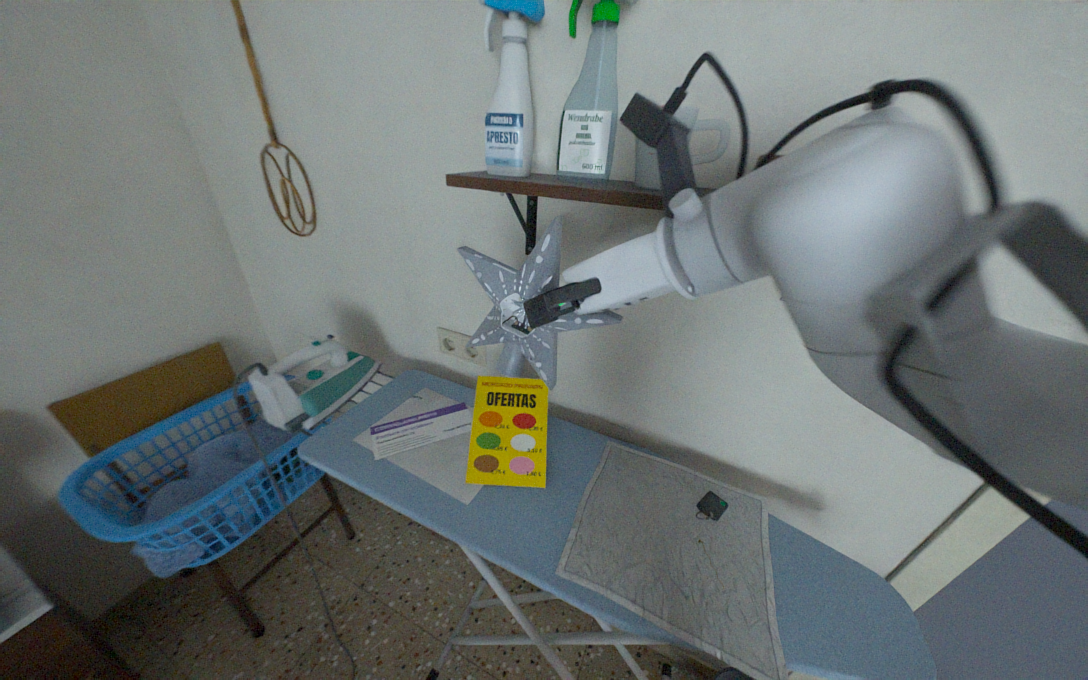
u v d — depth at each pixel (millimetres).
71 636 785
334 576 1302
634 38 506
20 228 807
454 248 803
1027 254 144
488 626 1190
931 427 133
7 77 747
